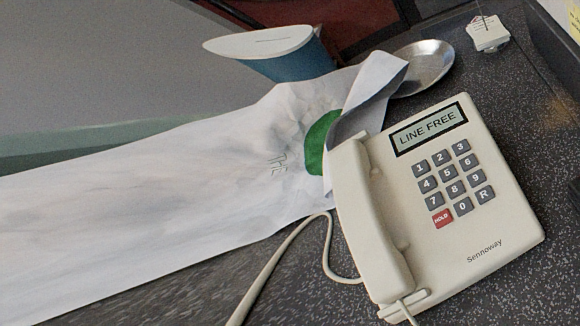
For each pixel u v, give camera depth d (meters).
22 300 0.381
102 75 1.082
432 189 0.346
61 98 1.079
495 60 0.566
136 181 0.409
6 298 0.388
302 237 0.378
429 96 0.525
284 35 0.429
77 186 0.403
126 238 0.410
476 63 0.567
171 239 0.400
